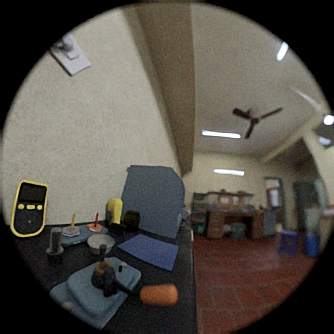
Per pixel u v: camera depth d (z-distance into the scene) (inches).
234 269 25.68
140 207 15.22
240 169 104.51
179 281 4.00
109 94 10.29
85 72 5.34
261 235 53.38
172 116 42.86
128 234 10.34
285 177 78.42
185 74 21.83
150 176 17.16
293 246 18.83
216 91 46.24
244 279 17.89
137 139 20.97
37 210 2.89
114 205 11.84
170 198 14.69
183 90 28.21
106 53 6.18
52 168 5.18
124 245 7.31
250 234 59.68
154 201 15.10
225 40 15.94
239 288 14.40
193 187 112.14
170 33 9.73
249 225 65.60
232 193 90.49
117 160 15.40
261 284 12.32
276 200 134.24
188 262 6.42
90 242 4.72
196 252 45.75
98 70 6.73
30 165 3.05
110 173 13.97
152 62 18.47
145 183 16.84
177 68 20.12
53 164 5.26
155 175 16.99
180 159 92.55
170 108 38.10
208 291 16.23
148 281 3.69
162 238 11.56
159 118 32.74
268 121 49.75
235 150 106.09
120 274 3.16
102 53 5.68
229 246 51.21
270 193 156.12
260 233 54.49
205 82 42.33
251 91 36.08
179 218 19.26
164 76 23.46
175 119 44.58
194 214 99.20
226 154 117.69
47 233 3.28
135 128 19.43
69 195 7.10
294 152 62.13
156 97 27.10
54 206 5.20
